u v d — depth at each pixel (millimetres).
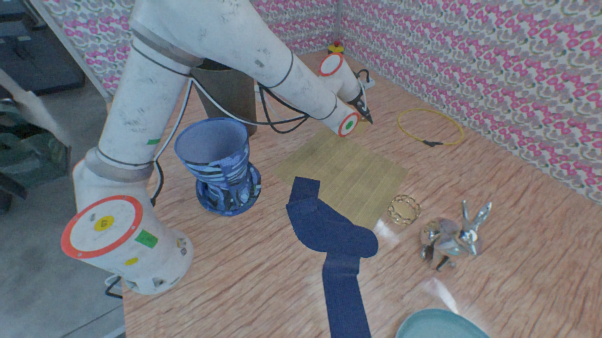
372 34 1143
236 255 542
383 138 856
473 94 858
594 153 651
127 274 407
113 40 839
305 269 527
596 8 554
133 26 325
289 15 1134
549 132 716
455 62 868
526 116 750
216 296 483
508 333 460
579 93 631
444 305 489
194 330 443
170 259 468
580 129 656
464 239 442
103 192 407
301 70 382
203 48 291
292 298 486
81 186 420
